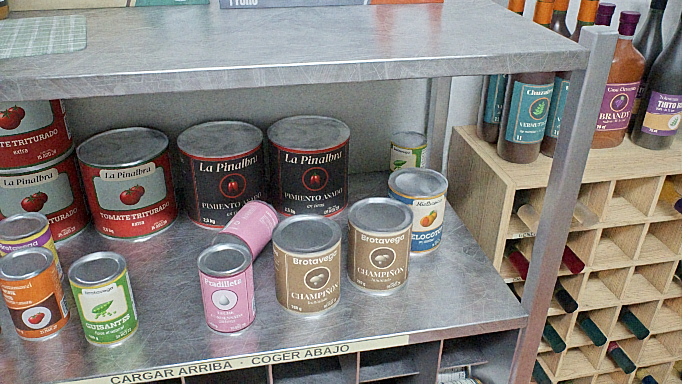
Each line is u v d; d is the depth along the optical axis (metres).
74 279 0.749
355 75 0.611
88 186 0.978
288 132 1.067
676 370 1.491
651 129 1.131
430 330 0.829
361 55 0.619
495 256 1.095
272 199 1.105
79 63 0.582
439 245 1.011
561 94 1.047
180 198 1.141
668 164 1.096
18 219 0.873
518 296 1.167
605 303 1.232
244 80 0.589
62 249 0.986
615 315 1.263
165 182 1.012
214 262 0.786
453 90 1.209
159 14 0.775
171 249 0.991
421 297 0.890
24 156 0.905
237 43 0.654
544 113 1.040
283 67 0.591
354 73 0.610
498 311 0.864
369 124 1.208
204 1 0.831
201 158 0.974
